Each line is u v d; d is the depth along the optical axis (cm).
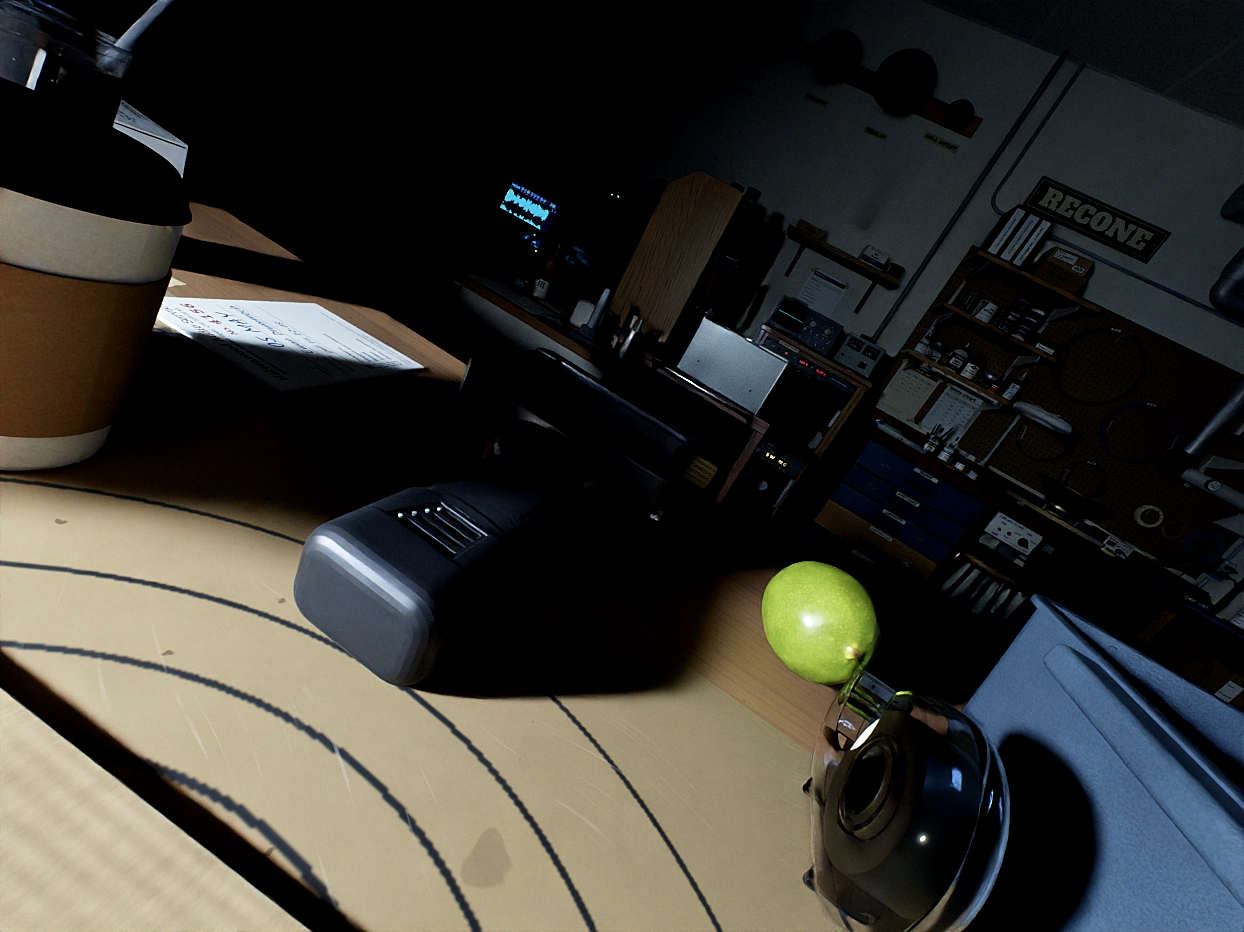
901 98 257.9
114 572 15.5
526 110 325.7
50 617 13.7
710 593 32.4
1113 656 29.0
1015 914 21.2
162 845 10.7
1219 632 205.0
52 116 15.3
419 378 39.9
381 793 13.8
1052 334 260.9
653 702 21.7
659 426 36.4
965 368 258.9
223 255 42.5
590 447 28.7
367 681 16.4
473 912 12.6
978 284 266.7
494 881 13.3
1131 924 17.2
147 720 12.8
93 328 15.5
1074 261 234.6
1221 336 242.9
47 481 17.1
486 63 328.4
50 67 26.5
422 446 31.0
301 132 178.0
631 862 15.5
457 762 15.5
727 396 152.0
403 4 289.9
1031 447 272.4
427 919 12.0
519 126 329.1
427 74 326.1
